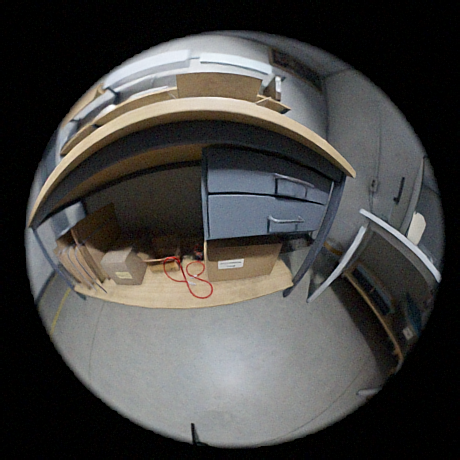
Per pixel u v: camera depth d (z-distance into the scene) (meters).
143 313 0.472
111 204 0.461
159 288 0.511
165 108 0.061
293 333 0.460
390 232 0.135
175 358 0.296
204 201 0.261
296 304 0.647
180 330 0.458
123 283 0.440
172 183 0.704
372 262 0.466
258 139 0.158
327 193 0.314
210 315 0.584
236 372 0.279
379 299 0.201
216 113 0.097
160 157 0.344
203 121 0.116
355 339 0.242
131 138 0.084
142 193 0.653
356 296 0.559
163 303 0.440
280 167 0.233
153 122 0.079
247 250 0.520
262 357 0.354
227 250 0.496
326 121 0.480
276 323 0.540
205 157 0.199
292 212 0.325
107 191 0.480
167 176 0.658
